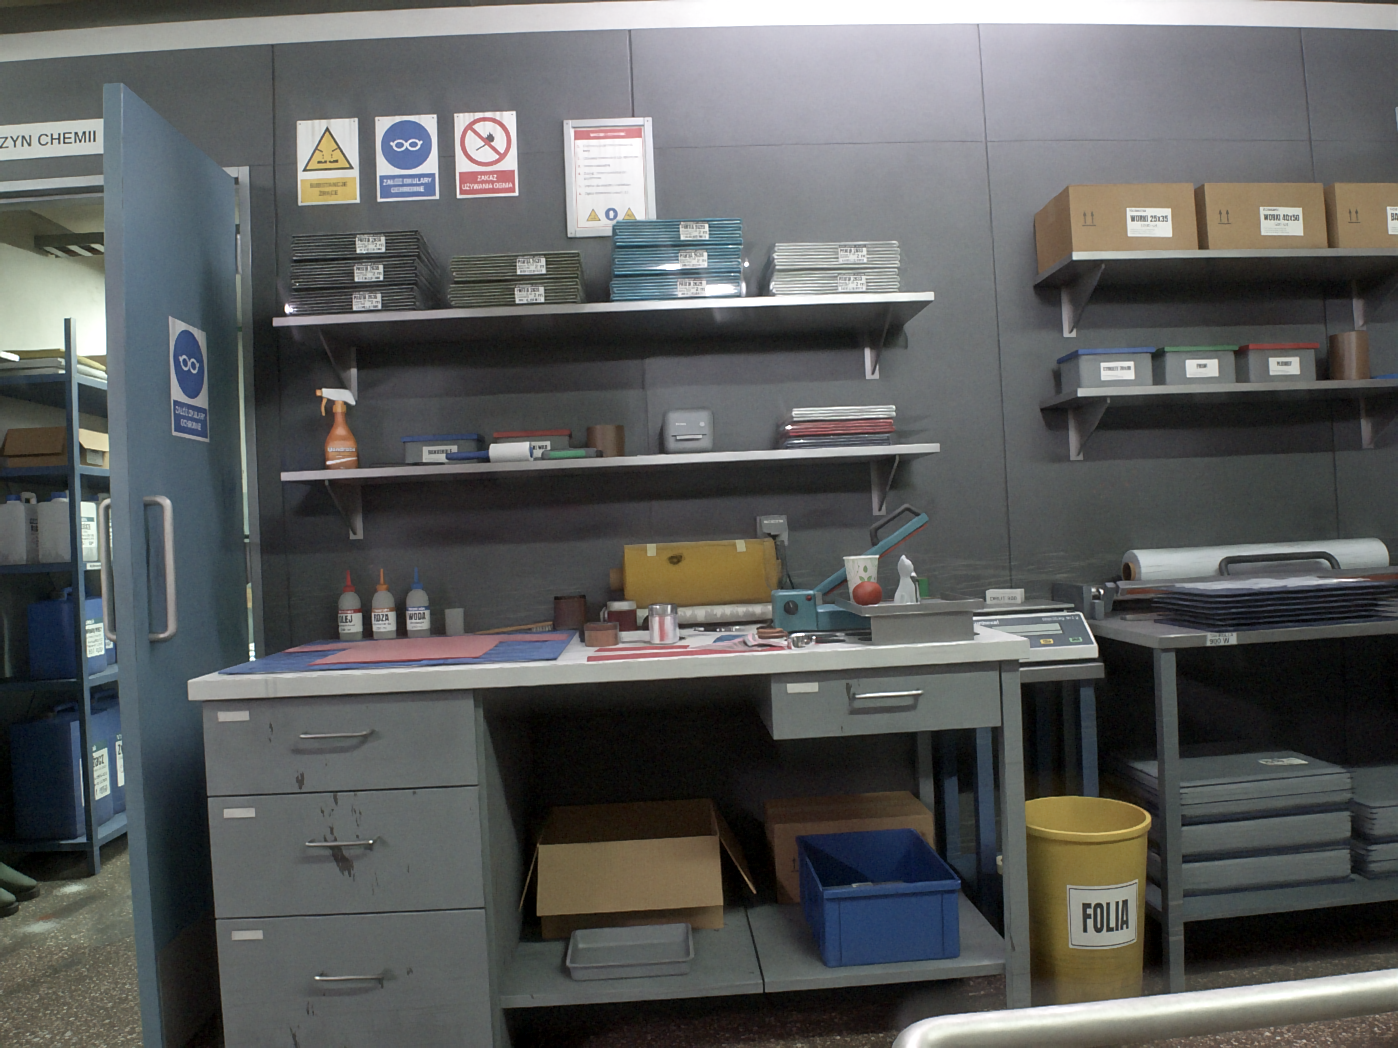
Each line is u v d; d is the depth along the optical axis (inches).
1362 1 155.73
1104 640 110.84
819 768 109.30
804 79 110.19
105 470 145.46
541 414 108.49
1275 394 105.44
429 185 108.19
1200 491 111.54
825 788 109.30
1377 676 112.21
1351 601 87.07
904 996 92.25
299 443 107.34
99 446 145.57
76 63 106.76
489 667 76.98
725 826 101.70
